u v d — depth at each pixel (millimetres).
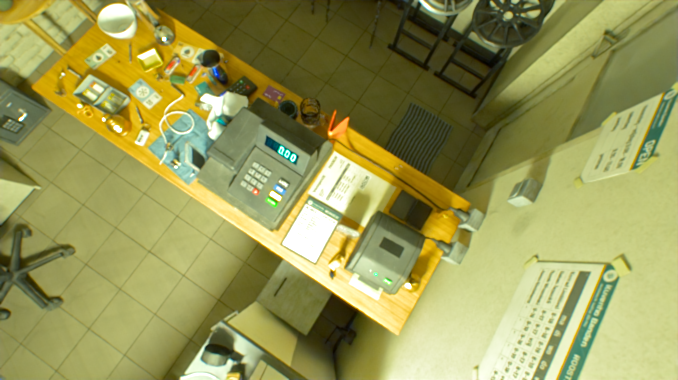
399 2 2350
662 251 419
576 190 664
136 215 2014
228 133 978
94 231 1981
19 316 1857
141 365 1831
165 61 1214
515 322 594
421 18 2419
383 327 1288
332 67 2309
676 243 409
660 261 414
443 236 1116
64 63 1193
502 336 604
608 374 390
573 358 443
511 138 1720
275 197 972
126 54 1213
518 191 821
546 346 497
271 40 2334
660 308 380
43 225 1975
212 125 1089
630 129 620
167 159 1129
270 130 915
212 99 1080
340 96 2261
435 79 2327
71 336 1847
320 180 1139
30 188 1940
